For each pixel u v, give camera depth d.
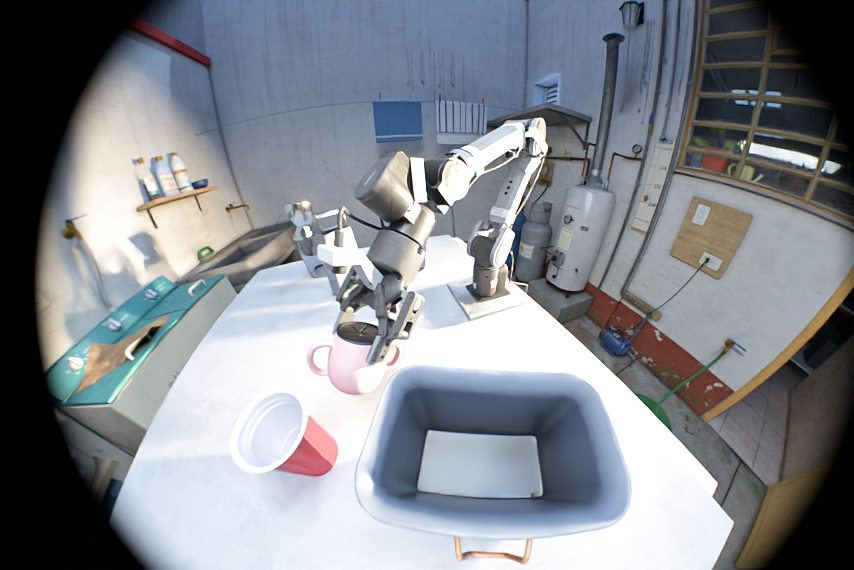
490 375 0.183
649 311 1.089
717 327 0.692
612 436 0.122
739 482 0.366
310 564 0.098
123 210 0.339
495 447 0.226
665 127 0.704
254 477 0.159
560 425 0.187
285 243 1.231
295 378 0.304
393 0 0.866
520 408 0.191
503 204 0.411
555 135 1.509
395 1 0.876
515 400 0.185
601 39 0.773
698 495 0.114
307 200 1.575
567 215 1.240
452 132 1.427
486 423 0.220
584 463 0.131
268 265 0.994
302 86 1.059
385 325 0.221
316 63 0.996
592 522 0.076
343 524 0.142
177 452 0.138
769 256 0.416
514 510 0.105
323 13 0.772
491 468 0.203
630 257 1.184
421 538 0.140
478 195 2.148
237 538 0.091
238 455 0.111
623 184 1.099
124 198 0.336
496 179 2.109
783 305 0.368
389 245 0.229
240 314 0.446
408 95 1.390
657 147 0.800
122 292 0.348
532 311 0.466
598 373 0.314
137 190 0.398
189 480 0.117
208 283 0.631
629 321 1.278
